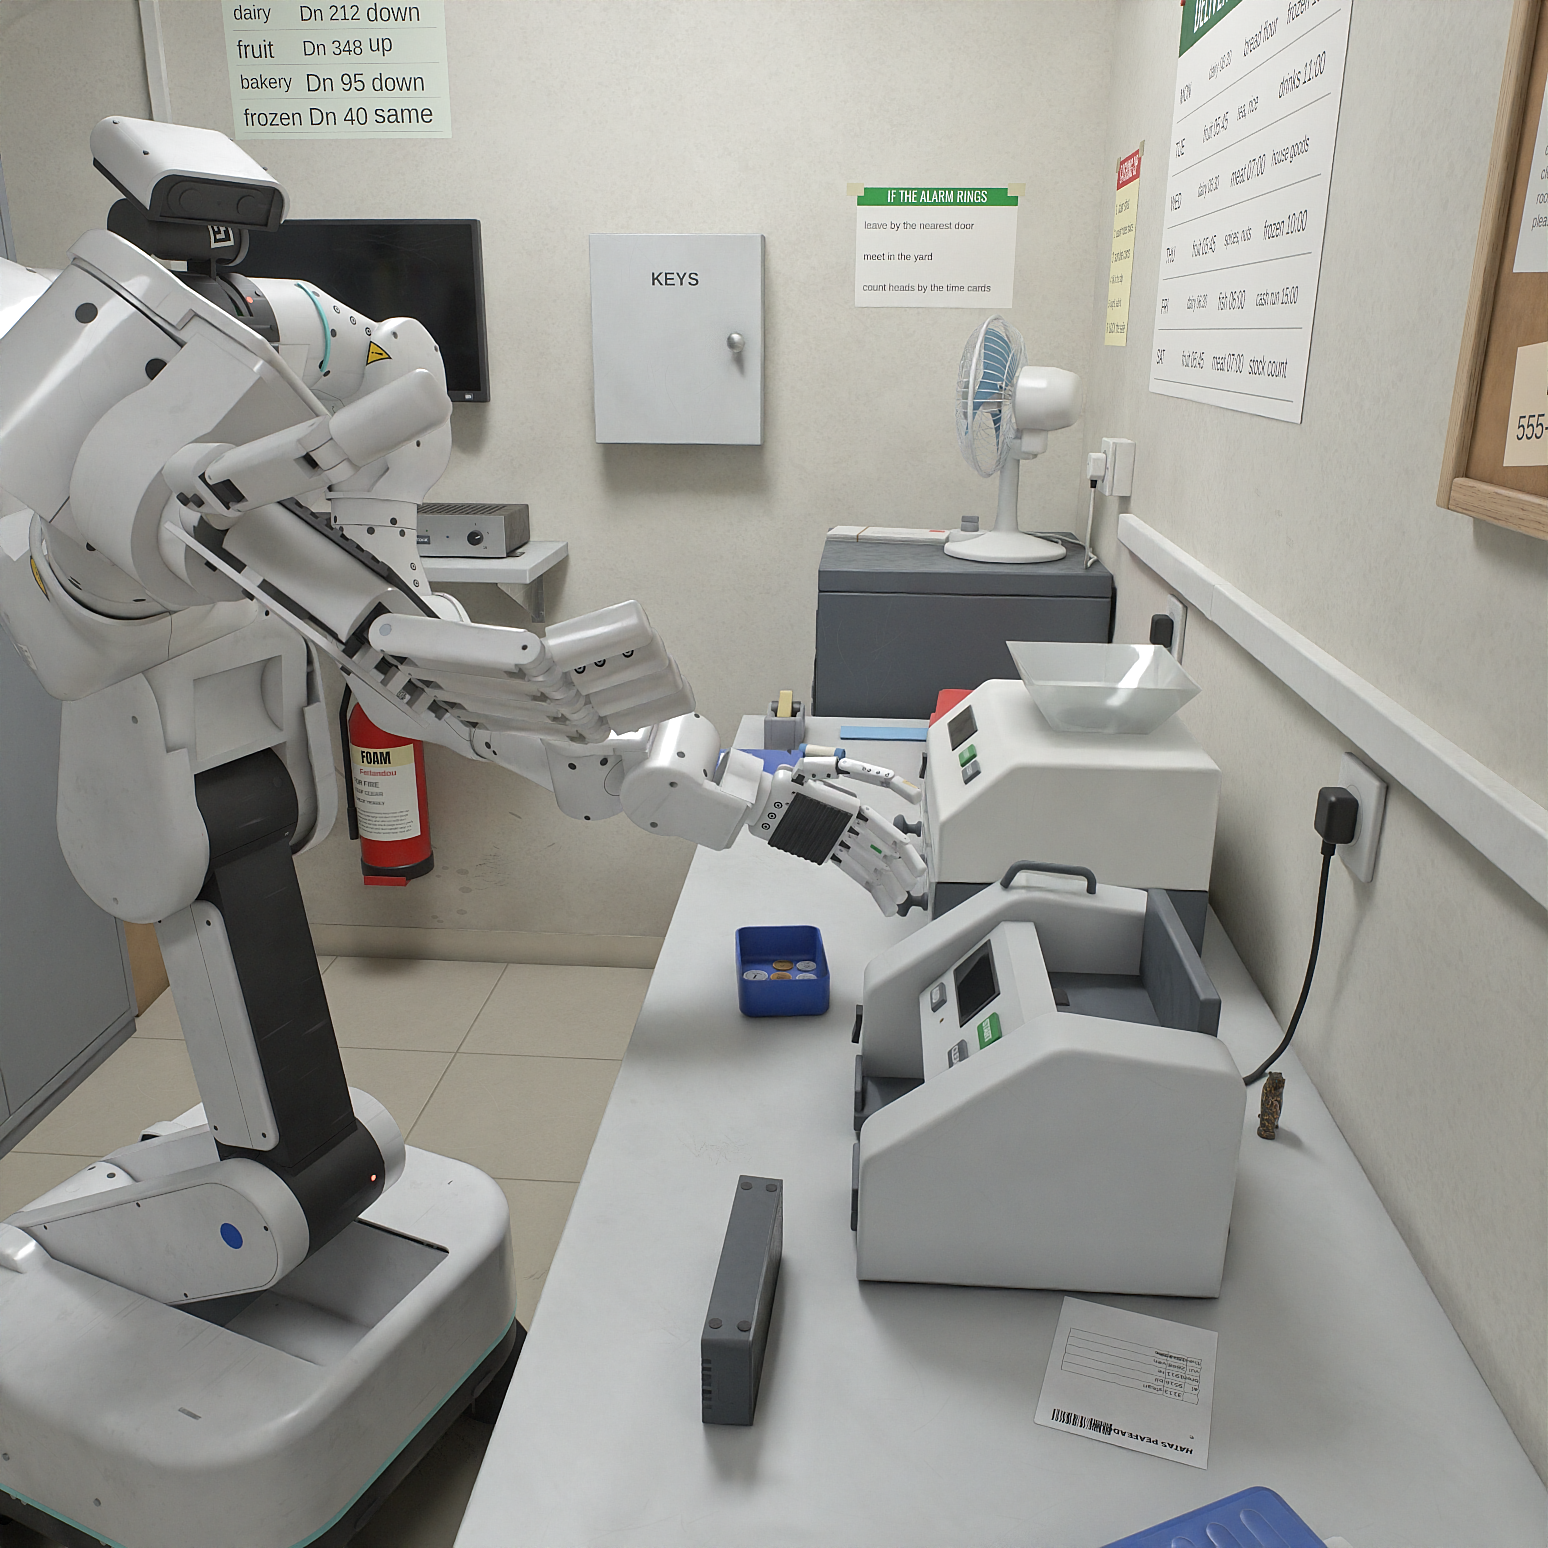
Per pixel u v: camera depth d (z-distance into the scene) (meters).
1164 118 1.899
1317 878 1.174
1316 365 1.215
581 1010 2.810
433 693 0.435
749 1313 0.775
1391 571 1.027
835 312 2.525
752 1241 0.837
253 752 1.277
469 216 2.517
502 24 2.407
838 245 2.487
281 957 1.329
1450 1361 0.826
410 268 2.480
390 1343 1.372
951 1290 0.887
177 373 0.448
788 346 2.551
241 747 1.261
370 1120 1.443
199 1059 1.336
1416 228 0.995
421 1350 1.419
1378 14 1.081
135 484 0.432
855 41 2.376
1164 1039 0.847
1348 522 1.123
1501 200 0.814
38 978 2.363
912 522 2.641
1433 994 0.929
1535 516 0.757
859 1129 1.051
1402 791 0.994
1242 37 1.489
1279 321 1.326
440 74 2.440
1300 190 1.269
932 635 2.199
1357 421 1.108
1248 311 1.438
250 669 1.274
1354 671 1.099
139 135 1.045
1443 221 0.947
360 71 2.448
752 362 2.484
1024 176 2.427
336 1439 1.305
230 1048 1.310
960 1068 0.874
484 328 2.516
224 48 2.452
